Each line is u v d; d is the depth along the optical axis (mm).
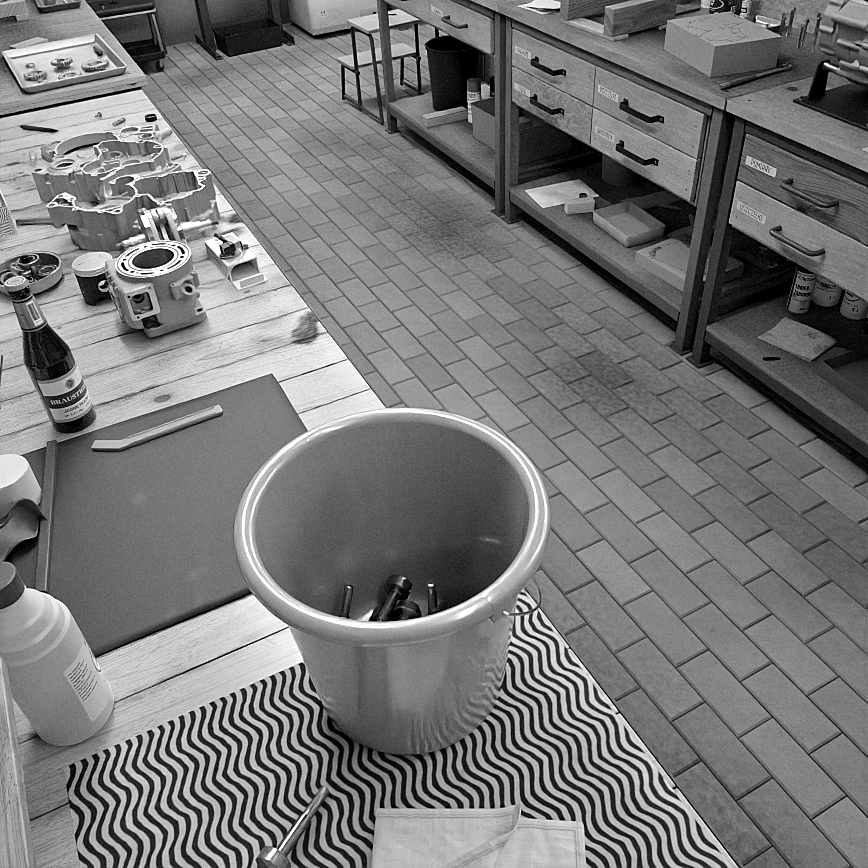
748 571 2131
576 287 3192
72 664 840
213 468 1213
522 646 963
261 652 976
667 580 2123
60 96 2464
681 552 2188
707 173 2446
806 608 2038
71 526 1139
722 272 2568
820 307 2726
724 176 2553
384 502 928
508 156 3430
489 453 838
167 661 973
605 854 786
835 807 1675
